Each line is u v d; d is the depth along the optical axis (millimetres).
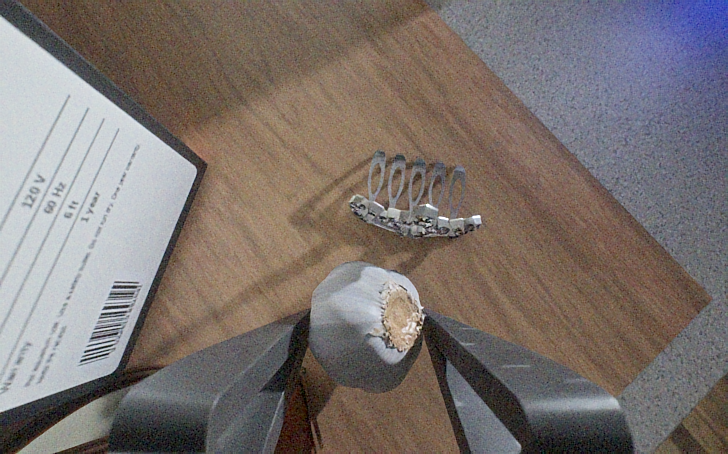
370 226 164
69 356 114
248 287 157
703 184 174
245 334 103
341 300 112
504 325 156
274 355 97
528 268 162
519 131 177
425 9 191
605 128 180
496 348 91
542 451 61
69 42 181
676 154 177
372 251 162
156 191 135
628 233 167
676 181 174
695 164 177
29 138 83
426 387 150
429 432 146
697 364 156
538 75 185
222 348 91
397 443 145
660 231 169
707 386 154
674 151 178
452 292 159
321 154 172
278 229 163
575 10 195
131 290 137
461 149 174
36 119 83
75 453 123
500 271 161
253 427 97
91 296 116
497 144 175
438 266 161
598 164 175
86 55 180
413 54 185
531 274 162
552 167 173
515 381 72
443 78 182
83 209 104
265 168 169
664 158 177
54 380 111
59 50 84
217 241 161
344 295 114
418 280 160
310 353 152
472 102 180
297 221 164
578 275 162
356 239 163
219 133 173
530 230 166
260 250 161
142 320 150
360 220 165
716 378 155
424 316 127
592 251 165
